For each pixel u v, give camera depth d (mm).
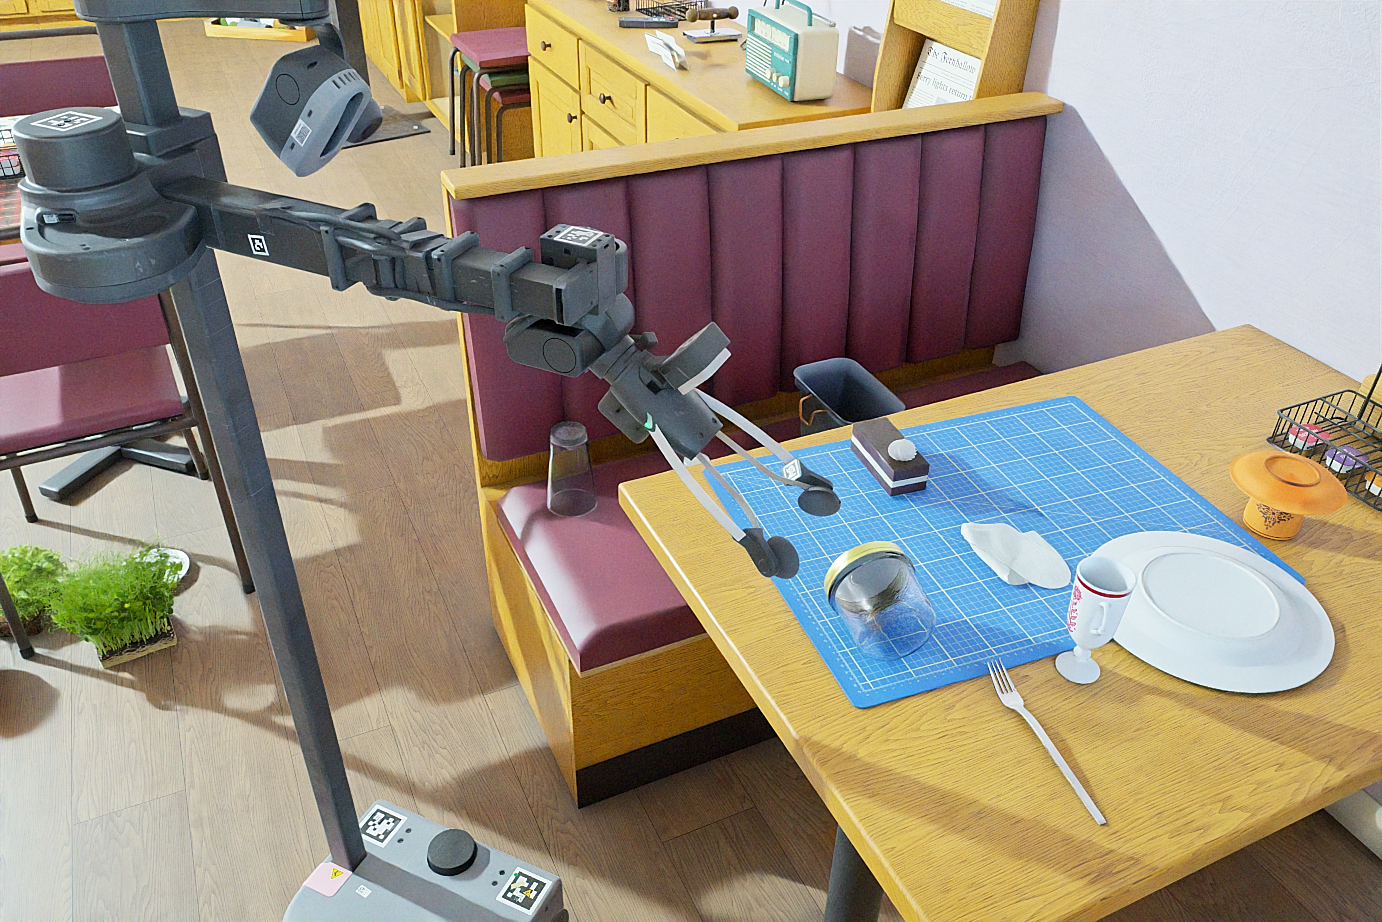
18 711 2052
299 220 885
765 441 1004
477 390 1862
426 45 4698
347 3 4566
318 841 1831
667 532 1335
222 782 1927
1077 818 999
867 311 2114
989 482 1430
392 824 1673
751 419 2237
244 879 1769
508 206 1716
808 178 1929
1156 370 1691
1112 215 2058
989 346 2308
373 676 2144
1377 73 1548
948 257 2142
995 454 1484
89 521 2529
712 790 1933
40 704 2068
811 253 1997
